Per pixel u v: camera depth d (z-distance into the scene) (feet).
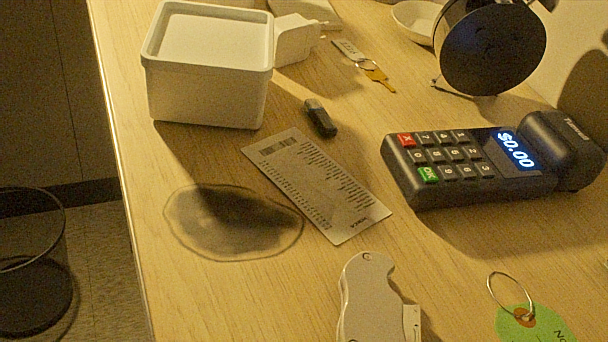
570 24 1.908
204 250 1.278
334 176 1.538
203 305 1.168
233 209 1.390
